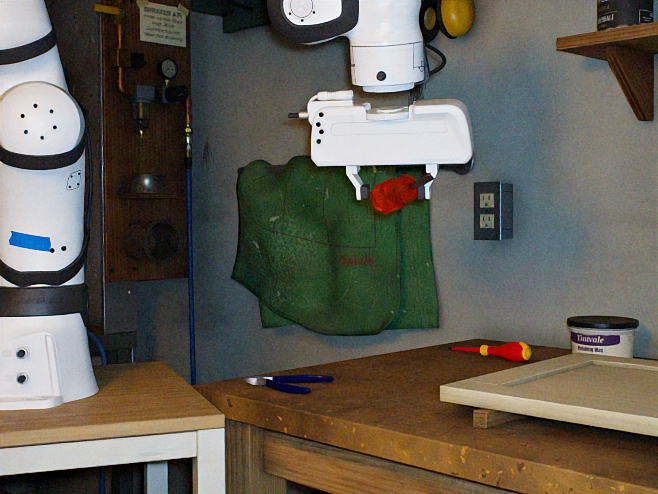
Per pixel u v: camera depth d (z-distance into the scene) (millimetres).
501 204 1710
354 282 1885
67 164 1067
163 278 2357
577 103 1635
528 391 1061
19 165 1046
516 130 1729
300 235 2007
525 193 1718
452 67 1834
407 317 1897
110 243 2246
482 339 1774
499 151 1758
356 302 1884
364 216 1873
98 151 2407
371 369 1439
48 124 1033
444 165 1854
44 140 1035
